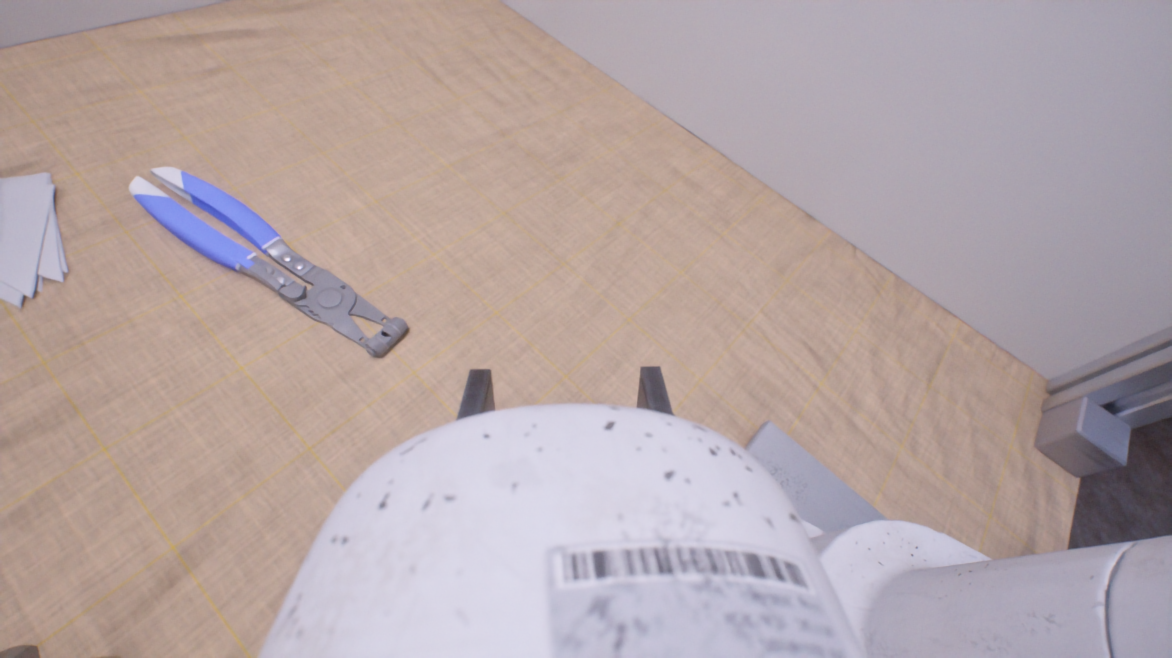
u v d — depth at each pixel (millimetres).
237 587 232
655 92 508
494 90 481
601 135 476
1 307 280
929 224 405
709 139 497
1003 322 410
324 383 292
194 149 369
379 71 462
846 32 366
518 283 360
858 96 385
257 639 223
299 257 328
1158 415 340
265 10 479
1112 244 334
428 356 315
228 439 266
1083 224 338
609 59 522
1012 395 396
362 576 50
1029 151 335
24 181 322
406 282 342
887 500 323
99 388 267
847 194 436
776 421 340
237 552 239
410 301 334
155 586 226
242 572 235
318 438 275
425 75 473
